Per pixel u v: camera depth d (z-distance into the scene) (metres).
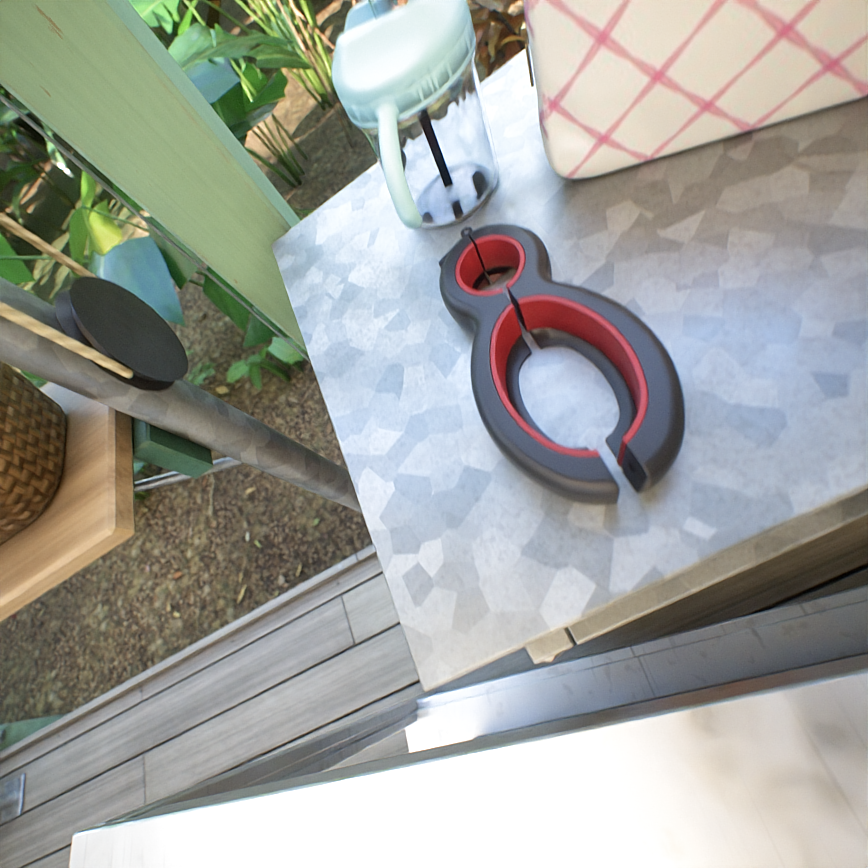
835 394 0.168
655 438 0.165
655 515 0.179
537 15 0.187
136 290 1.446
